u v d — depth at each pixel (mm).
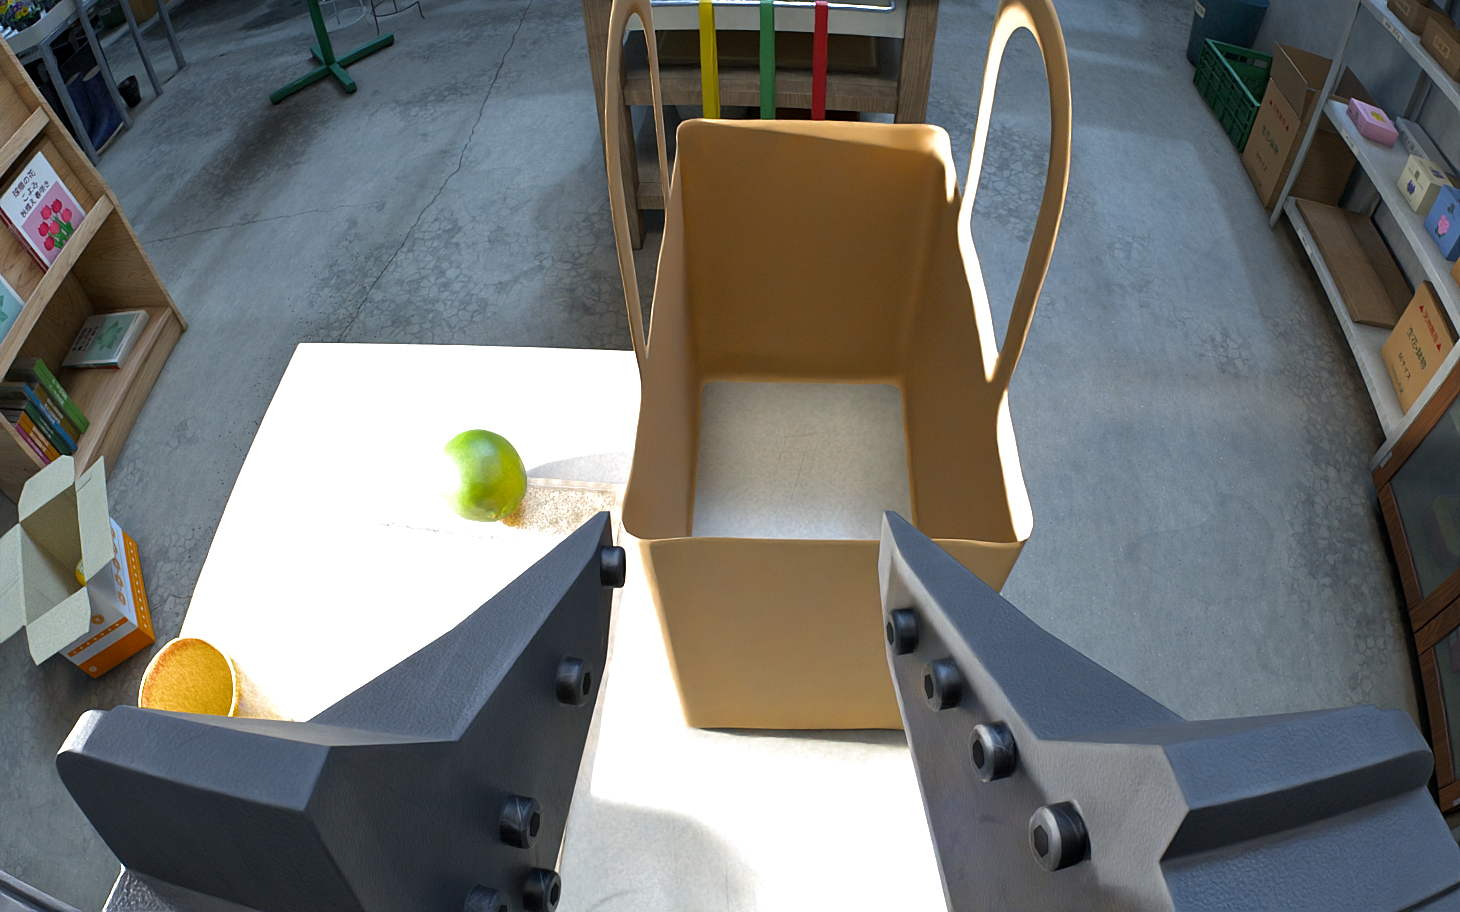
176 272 2114
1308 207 1940
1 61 1188
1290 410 1703
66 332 1783
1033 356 1805
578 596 105
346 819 51
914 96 1608
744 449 638
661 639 399
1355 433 1658
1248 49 2417
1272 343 1827
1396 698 1268
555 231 2086
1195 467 1621
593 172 2228
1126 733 65
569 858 465
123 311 1886
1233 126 2352
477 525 599
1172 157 2282
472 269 2017
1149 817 50
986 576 335
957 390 457
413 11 3019
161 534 1584
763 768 498
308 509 610
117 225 1639
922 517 559
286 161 2401
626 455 637
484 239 2083
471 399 673
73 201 1471
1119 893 53
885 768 495
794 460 631
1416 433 1337
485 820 77
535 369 690
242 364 1871
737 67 1715
